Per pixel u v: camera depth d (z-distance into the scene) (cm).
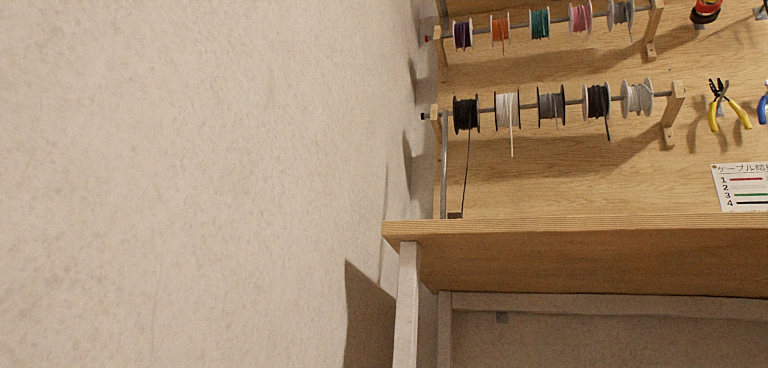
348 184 82.7
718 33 121.7
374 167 98.0
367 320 88.7
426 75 144.7
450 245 78.2
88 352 32.9
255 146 54.4
